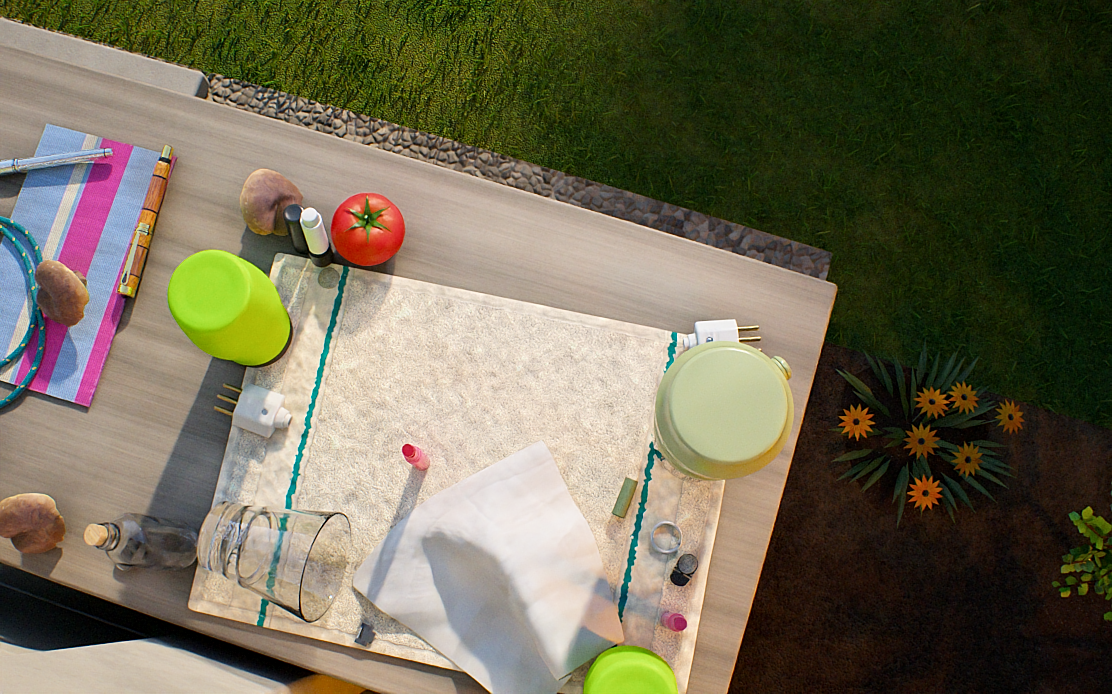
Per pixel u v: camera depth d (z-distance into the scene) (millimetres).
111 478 898
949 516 1820
